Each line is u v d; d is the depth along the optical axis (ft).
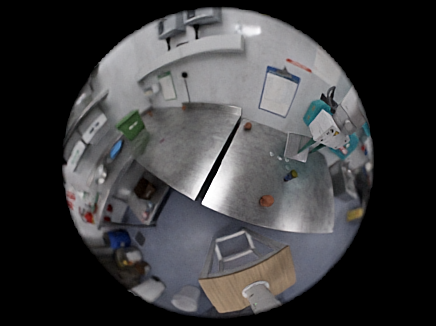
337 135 0.243
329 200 0.789
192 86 1.894
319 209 0.777
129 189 3.085
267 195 0.994
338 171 1.099
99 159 1.342
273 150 1.501
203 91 1.959
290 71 0.727
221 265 1.610
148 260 1.731
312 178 1.124
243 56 0.892
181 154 1.375
